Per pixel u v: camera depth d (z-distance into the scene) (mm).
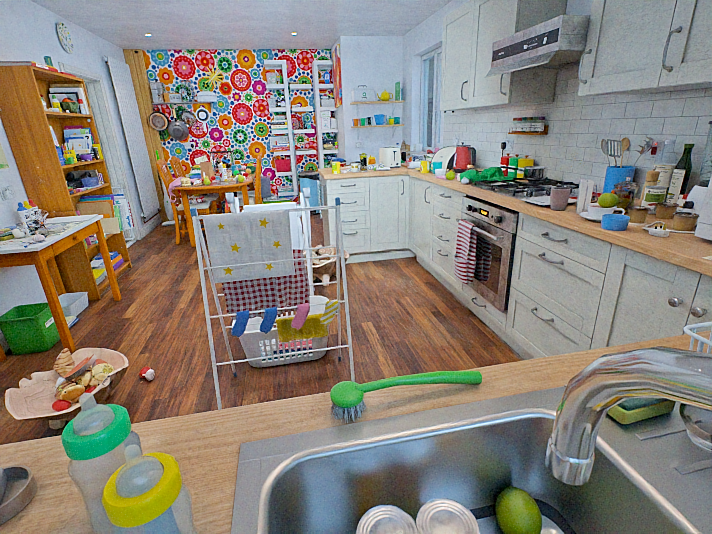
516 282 2089
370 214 3660
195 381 2119
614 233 1391
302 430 541
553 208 1765
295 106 5628
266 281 1797
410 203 3676
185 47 5194
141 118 5448
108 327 2753
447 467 547
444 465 545
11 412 1580
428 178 3064
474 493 573
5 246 2216
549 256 1804
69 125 3440
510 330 2196
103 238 3016
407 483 541
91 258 3715
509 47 2109
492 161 3233
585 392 204
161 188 5634
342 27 4470
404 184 3627
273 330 2091
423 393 606
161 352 2413
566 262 1698
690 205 1417
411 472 536
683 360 155
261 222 1608
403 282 3332
